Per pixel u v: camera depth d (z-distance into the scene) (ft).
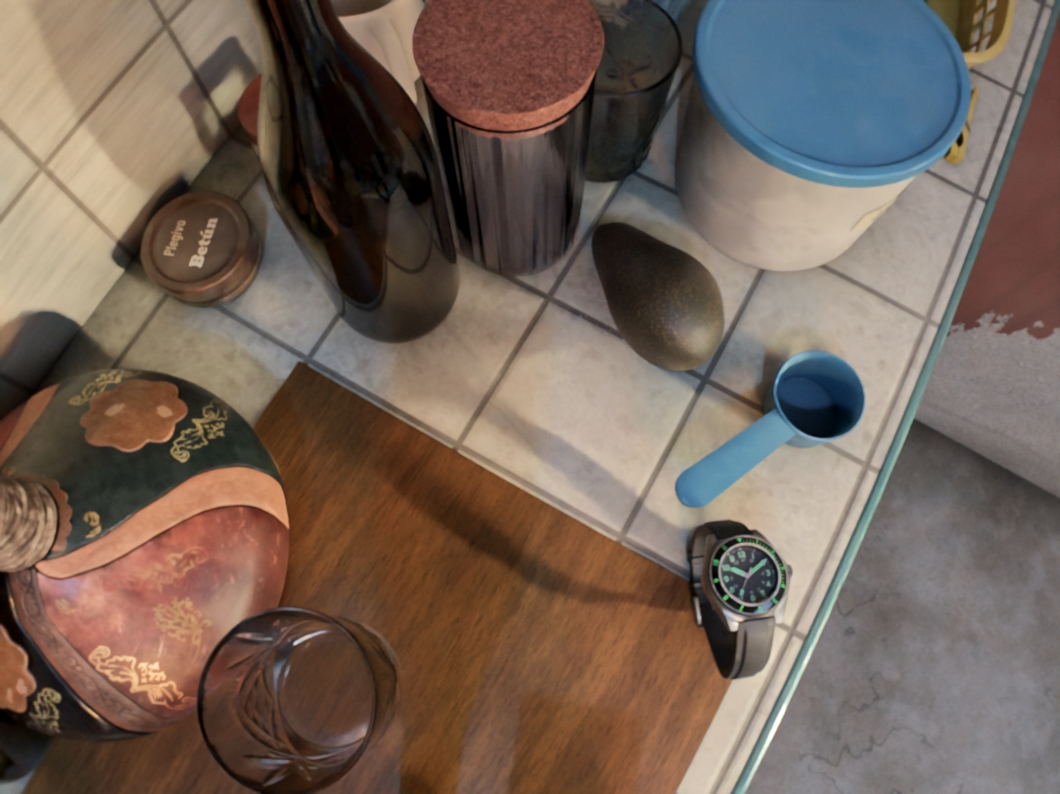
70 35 1.179
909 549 4.253
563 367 1.531
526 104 1.074
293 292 1.583
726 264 1.598
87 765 1.299
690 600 1.391
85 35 1.206
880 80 1.259
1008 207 2.716
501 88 1.082
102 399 1.224
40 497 1.030
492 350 1.542
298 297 1.580
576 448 1.481
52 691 1.089
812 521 1.436
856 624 4.132
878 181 1.207
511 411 1.504
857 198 1.282
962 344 3.606
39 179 1.273
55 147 1.271
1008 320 3.262
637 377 1.524
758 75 1.260
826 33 1.290
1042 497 4.334
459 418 1.500
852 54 1.276
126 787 1.289
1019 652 4.068
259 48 1.632
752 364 1.531
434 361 1.536
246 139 1.701
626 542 1.427
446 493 1.452
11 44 1.086
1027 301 3.088
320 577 1.406
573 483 1.461
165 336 1.556
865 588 4.191
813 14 1.303
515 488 1.455
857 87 1.254
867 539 4.273
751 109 1.238
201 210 1.542
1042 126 2.335
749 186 1.341
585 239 1.616
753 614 1.166
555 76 1.088
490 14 1.125
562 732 1.323
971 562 4.226
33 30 1.109
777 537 1.428
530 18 1.122
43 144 1.243
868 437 1.485
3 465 1.119
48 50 1.155
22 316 1.390
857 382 1.400
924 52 1.280
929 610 4.149
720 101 1.237
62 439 1.145
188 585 1.135
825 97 1.247
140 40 1.322
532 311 1.567
